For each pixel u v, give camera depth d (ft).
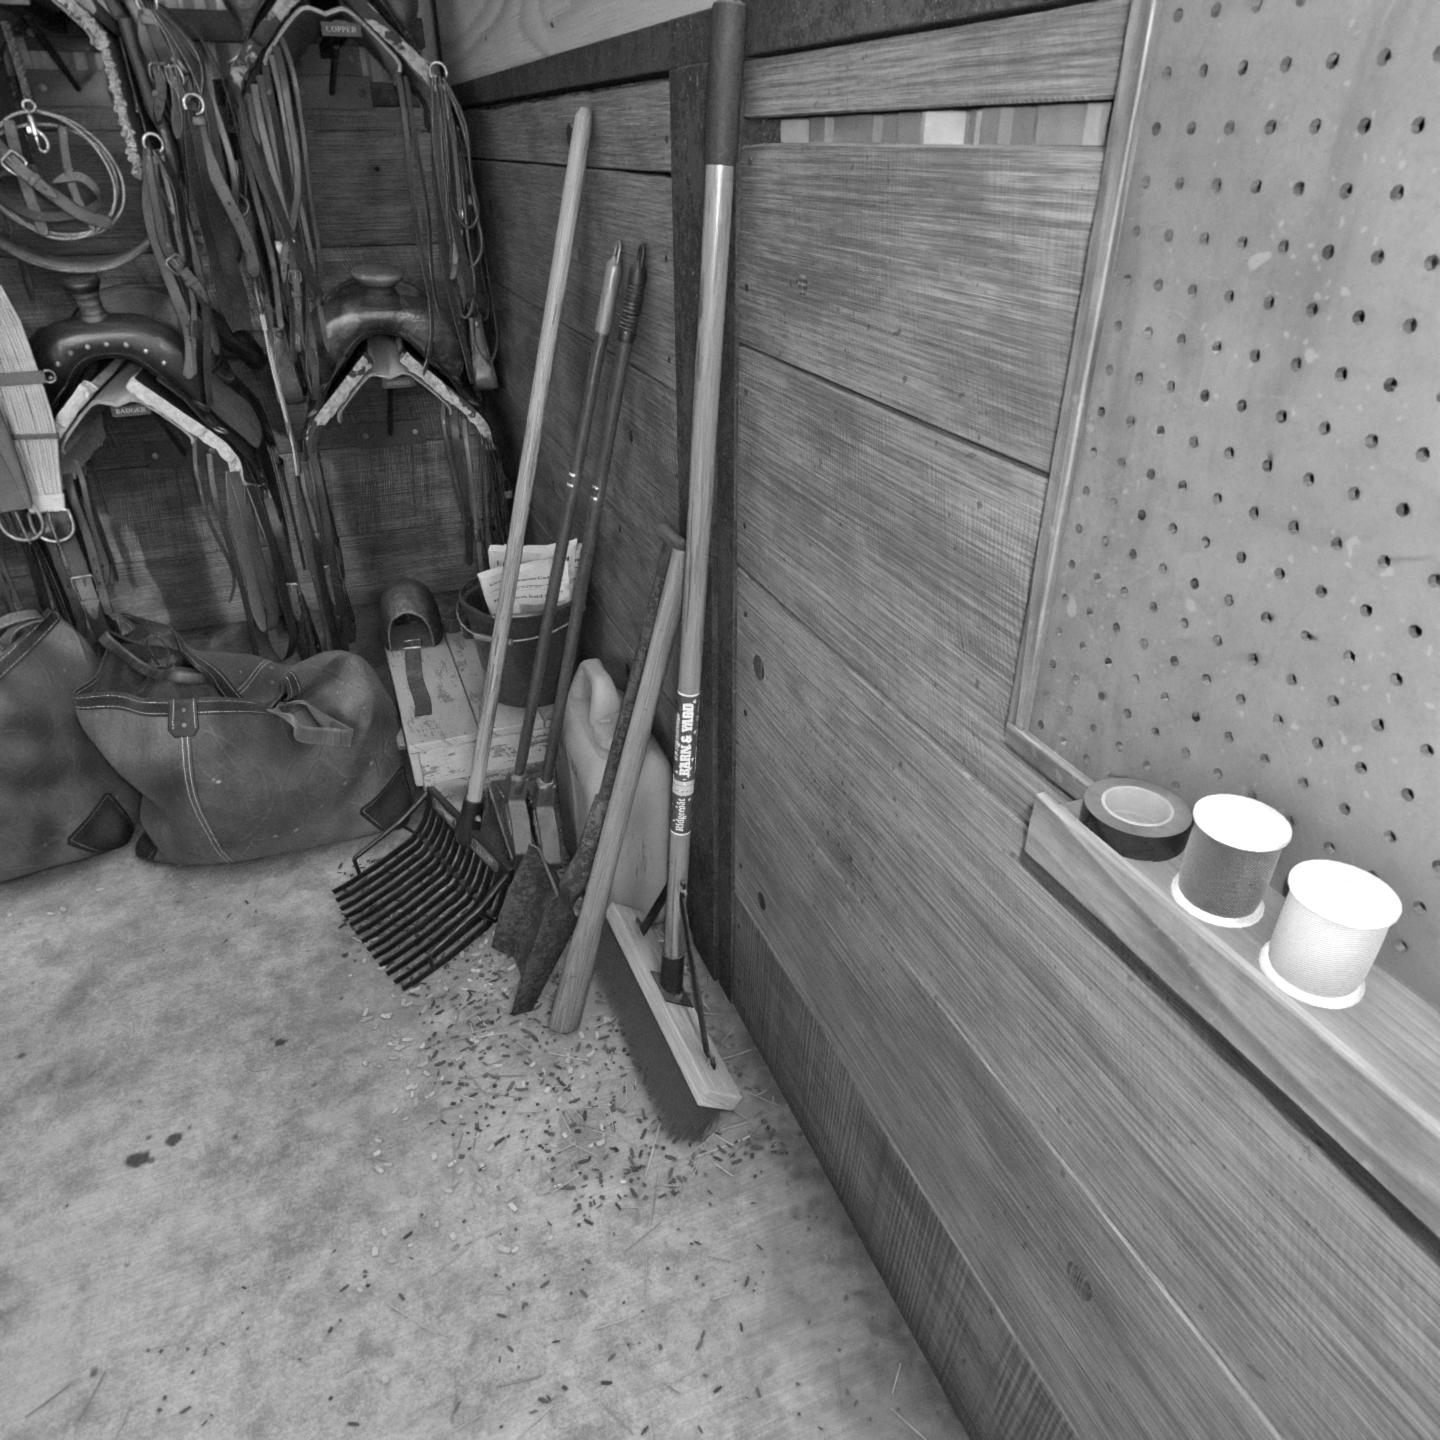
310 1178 4.800
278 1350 4.117
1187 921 1.689
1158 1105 2.421
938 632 2.941
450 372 7.896
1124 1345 2.747
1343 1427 2.069
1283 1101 2.052
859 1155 4.340
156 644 6.776
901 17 2.525
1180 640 1.933
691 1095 4.852
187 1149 4.938
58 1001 5.788
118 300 8.069
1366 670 1.583
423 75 6.715
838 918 4.060
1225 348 1.713
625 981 5.568
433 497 10.500
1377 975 1.641
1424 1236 1.804
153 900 6.558
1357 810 1.645
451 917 6.218
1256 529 1.724
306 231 6.864
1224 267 1.685
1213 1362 2.413
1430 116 1.344
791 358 3.497
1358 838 1.653
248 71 6.491
